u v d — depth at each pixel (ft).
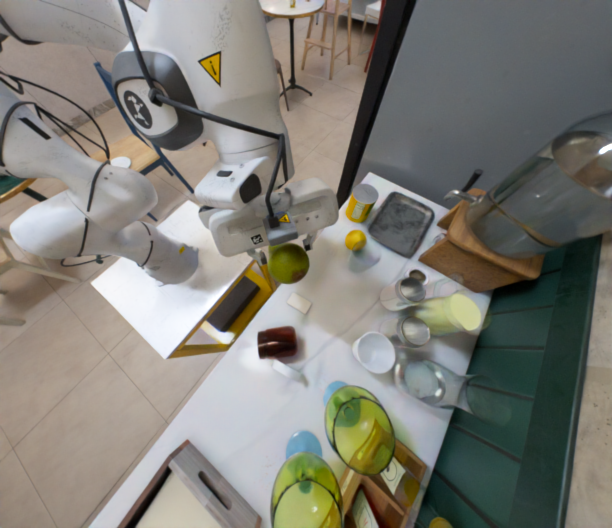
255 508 1.274
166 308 2.197
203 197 0.705
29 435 3.766
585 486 0.793
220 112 0.617
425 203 2.254
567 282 1.297
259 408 1.490
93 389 4.059
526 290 1.569
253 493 1.303
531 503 0.870
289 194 0.989
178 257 2.101
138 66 0.575
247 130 0.580
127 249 1.596
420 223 2.140
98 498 3.397
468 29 1.322
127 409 3.911
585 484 0.796
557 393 1.012
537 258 1.433
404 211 2.208
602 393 0.899
